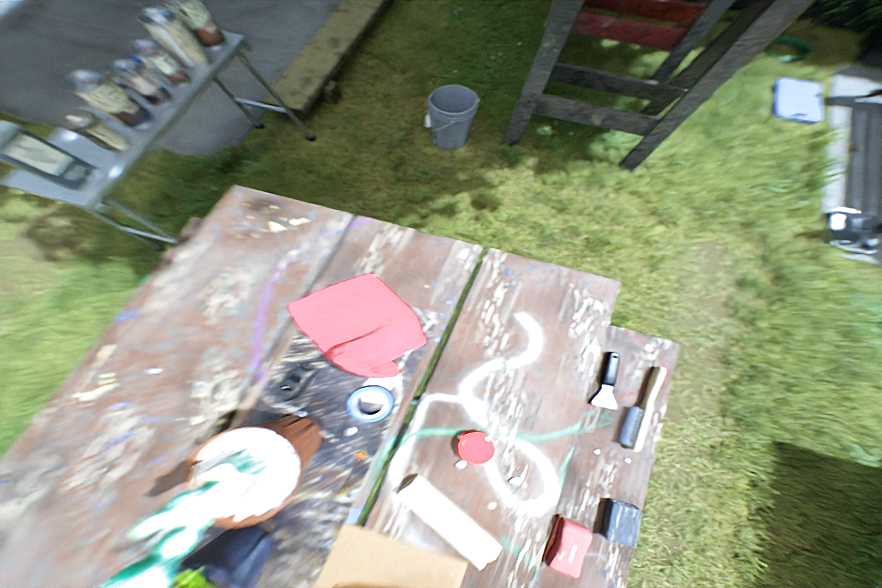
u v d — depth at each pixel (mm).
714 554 923
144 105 833
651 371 678
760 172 1358
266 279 414
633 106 1477
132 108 765
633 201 1323
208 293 408
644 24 1299
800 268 1192
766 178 1318
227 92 1185
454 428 360
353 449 352
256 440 268
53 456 349
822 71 1514
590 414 651
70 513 332
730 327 1160
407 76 1500
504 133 1404
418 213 1269
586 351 388
